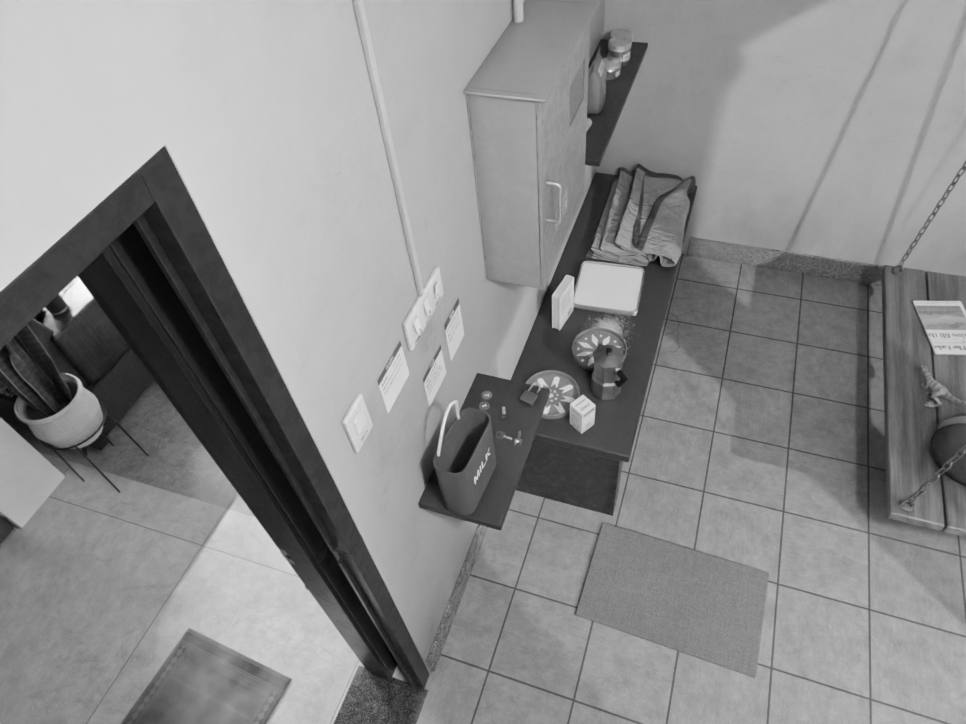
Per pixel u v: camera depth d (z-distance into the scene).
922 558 2.483
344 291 1.226
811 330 3.213
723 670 2.286
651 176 3.180
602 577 2.502
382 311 1.393
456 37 1.465
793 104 2.857
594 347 2.646
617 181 3.265
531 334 2.717
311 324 1.143
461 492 1.713
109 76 0.687
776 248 3.408
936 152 2.819
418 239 1.492
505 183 1.731
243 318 0.967
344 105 1.102
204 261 0.868
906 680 2.231
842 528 2.576
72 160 0.667
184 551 2.708
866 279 3.361
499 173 1.713
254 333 0.998
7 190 0.613
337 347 1.244
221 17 0.813
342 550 1.495
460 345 1.922
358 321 1.302
